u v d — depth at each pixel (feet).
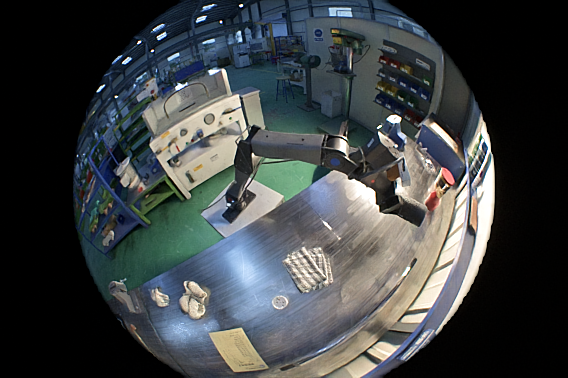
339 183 2.300
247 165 1.465
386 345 0.693
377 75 4.657
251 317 1.309
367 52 4.559
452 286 0.373
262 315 1.325
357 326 0.969
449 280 0.405
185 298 1.309
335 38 3.919
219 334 1.126
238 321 1.270
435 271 1.174
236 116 4.959
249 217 2.439
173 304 1.306
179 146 4.331
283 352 0.992
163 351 0.586
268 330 1.201
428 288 1.032
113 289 0.748
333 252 1.715
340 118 8.089
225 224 2.392
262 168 6.436
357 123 8.059
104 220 3.012
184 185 5.473
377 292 1.308
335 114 8.402
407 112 4.864
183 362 0.585
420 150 2.558
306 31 6.109
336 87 7.789
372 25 2.973
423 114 3.876
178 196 5.507
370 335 0.955
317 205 2.119
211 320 1.247
